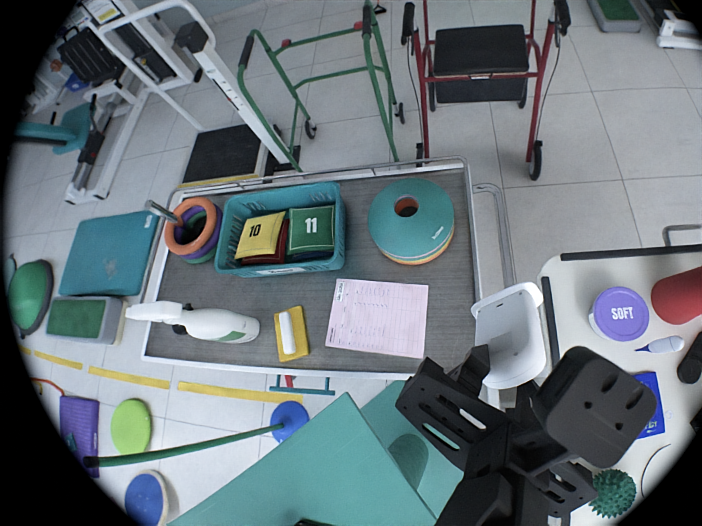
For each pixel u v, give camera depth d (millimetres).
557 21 1016
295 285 767
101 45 2263
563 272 513
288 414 1424
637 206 1470
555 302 499
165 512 1308
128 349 1805
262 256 786
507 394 1307
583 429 143
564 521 371
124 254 2066
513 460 165
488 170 1726
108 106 2588
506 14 2167
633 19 1820
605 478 358
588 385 145
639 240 1410
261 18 2856
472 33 1408
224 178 1936
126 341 1830
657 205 1447
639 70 1755
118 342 1818
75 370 1839
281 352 699
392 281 718
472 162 1766
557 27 1021
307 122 1993
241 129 2070
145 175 2367
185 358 757
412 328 669
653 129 1596
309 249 741
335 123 2105
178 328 771
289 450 490
